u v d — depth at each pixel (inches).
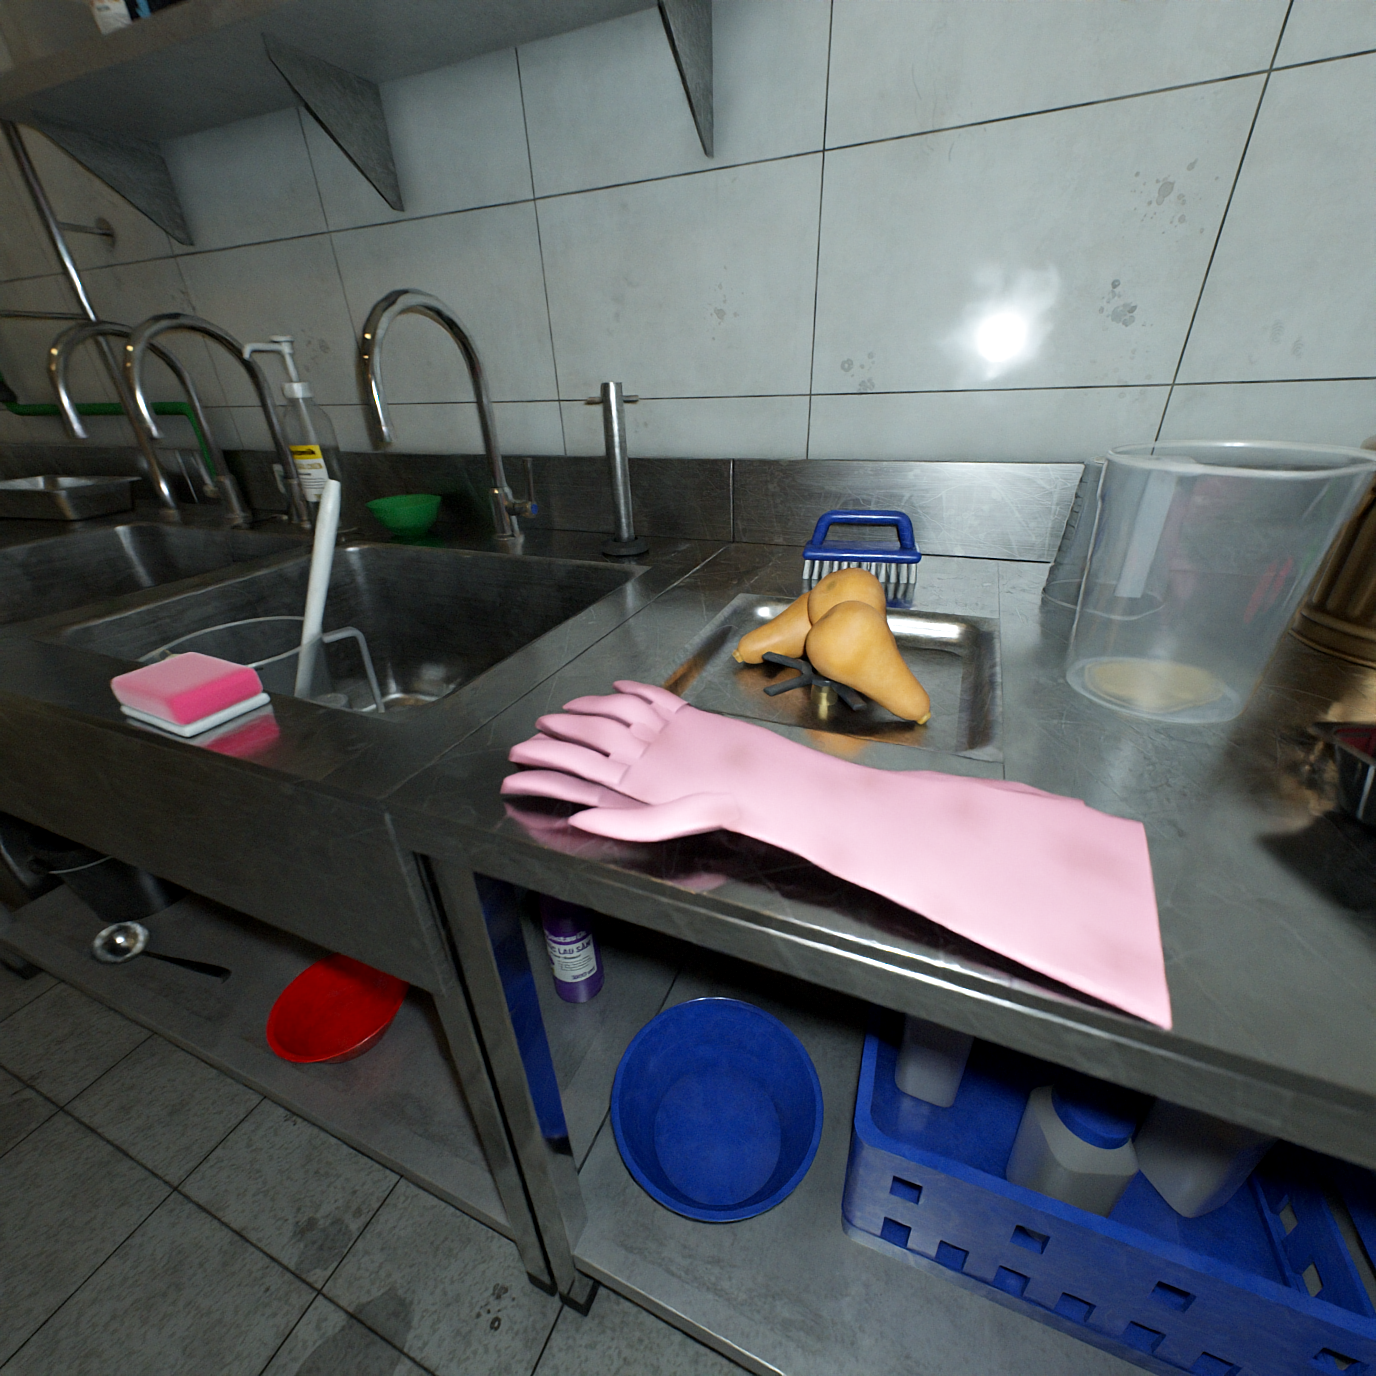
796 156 28.64
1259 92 22.66
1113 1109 24.23
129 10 31.91
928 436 31.49
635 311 34.43
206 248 44.09
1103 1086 24.99
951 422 30.82
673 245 32.25
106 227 46.64
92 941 43.61
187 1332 30.85
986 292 28.09
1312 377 25.26
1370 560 19.71
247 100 35.95
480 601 39.05
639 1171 27.55
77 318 46.22
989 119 25.64
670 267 32.76
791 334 31.90
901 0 25.16
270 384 47.36
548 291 35.86
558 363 37.54
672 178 30.96
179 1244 33.96
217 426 51.69
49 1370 29.95
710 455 36.33
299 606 38.19
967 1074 33.55
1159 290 25.88
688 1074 34.36
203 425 47.01
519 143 33.03
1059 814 13.09
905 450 32.18
